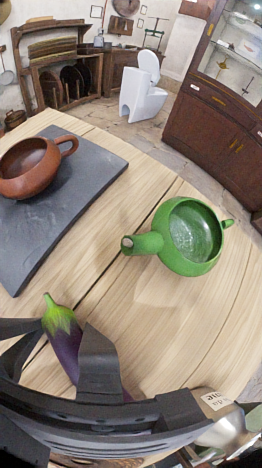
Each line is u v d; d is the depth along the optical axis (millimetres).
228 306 149
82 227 158
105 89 1529
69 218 147
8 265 117
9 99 885
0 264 115
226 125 802
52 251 143
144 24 859
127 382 101
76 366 75
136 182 191
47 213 145
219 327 138
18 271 118
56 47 520
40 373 87
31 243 131
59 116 229
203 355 122
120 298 138
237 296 156
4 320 62
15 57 450
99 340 69
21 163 152
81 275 140
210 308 146
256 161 831
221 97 656
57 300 127
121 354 116
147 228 170
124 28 842
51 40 417
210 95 698
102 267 147
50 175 133
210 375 109
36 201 147
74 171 169
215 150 1047
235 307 150
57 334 83
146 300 141
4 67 465
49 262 139
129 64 1302
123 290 142
